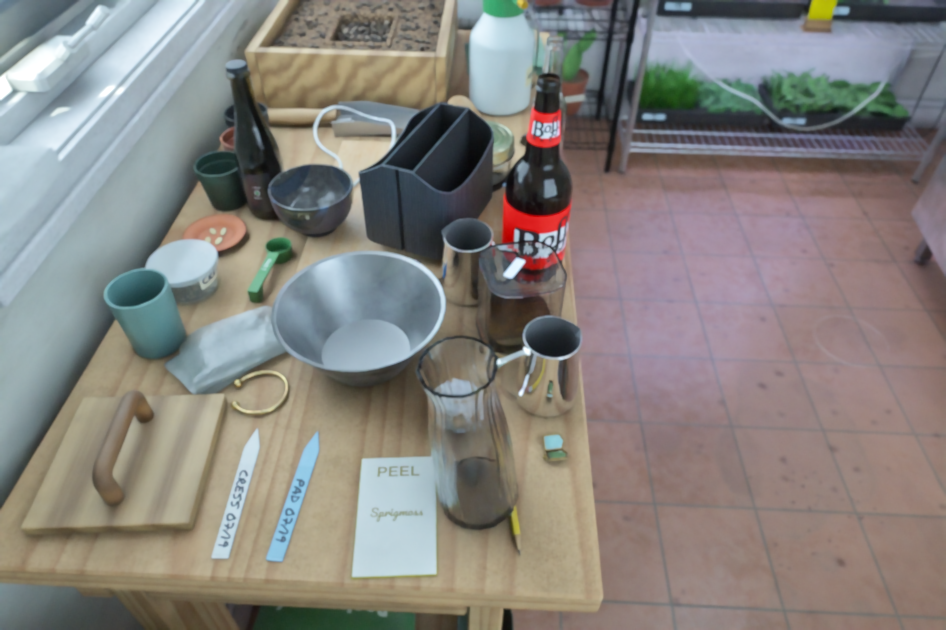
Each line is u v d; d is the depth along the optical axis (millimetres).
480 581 622
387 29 1381
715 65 2905
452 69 1390
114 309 753
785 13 2439
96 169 833
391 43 1294
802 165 2811
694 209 2578
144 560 633
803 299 2219
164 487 673
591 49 2880
